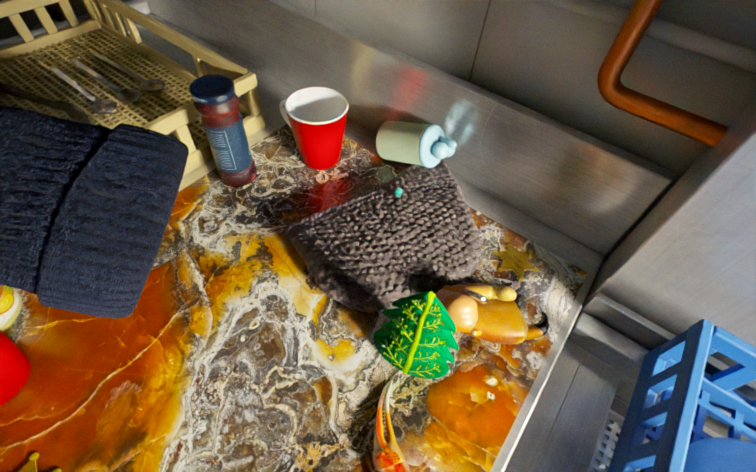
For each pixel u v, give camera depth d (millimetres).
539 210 585
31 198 323
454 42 548
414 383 431
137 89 715
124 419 390
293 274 506
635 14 359
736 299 396
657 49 414
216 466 371
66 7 772
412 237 514
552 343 472
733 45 359
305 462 378
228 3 731
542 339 474
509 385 437
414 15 560
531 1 459
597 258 560
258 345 445
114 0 731
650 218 456
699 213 368
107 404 397
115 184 342
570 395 472
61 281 335
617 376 491
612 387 482
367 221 526
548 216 581
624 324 482
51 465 362
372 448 389
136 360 426
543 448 434
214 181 597
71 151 342
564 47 467
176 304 469
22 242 322
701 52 373
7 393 385
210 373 423
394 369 439
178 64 739
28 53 755
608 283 482
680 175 475
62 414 389
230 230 542
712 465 363
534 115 508
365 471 377
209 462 372
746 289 384
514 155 553
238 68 618
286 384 421
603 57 449
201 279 492
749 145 313
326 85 703
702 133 383
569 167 513
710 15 373
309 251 496
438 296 459
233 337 449
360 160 649
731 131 360
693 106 425
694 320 440
